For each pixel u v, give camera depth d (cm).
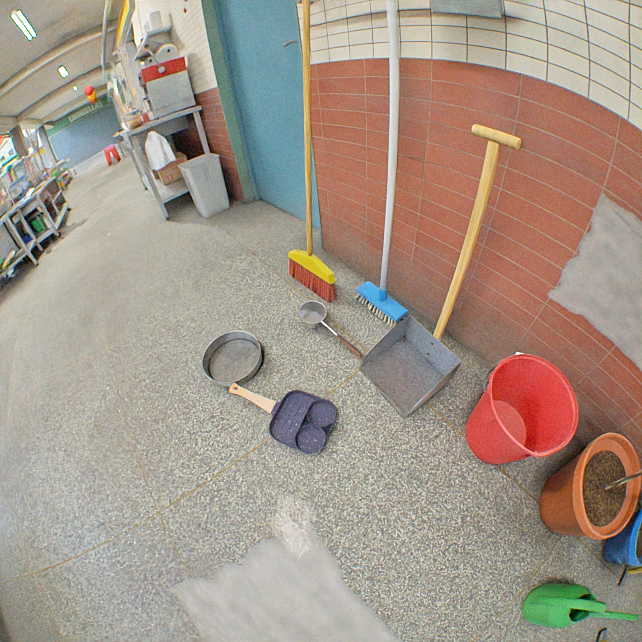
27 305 154.3
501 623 31.8
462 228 71.6
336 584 51.2
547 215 48.4
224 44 110.0
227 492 70.2
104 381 99.9
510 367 65.0
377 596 47.7
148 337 114.7
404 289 109.1
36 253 231.5
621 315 40.4
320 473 72.7
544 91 31.3
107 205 275.0
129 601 42.5
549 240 51.1
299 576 53.4
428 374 90.0
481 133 39.5
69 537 53.6
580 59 18.0
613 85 15.4
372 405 85.4
